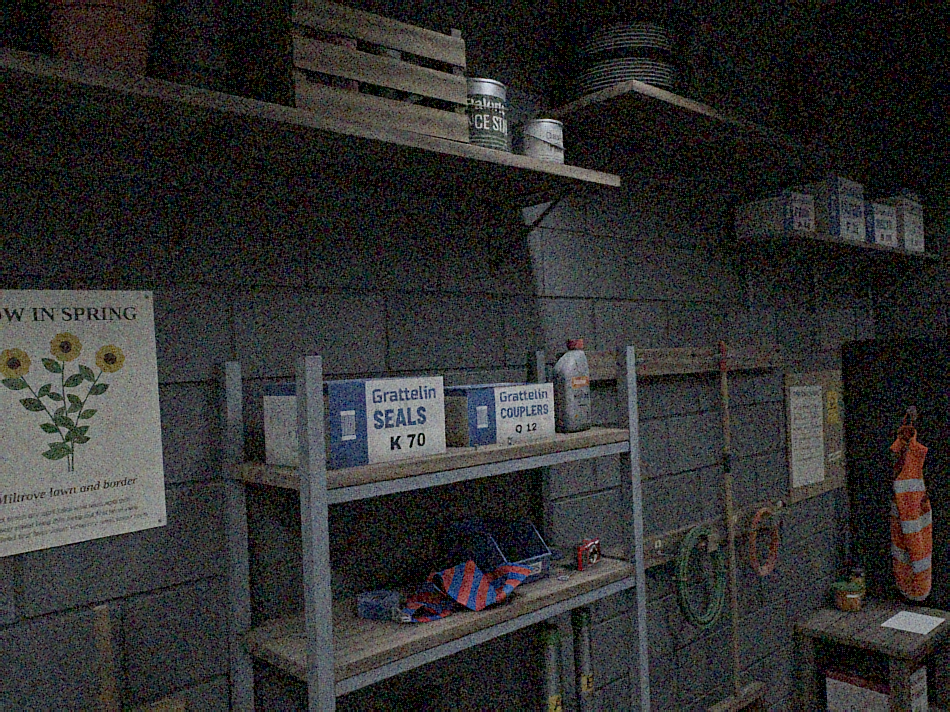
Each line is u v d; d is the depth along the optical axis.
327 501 1.401
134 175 1.533
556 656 1.876
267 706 1.683
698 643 2.810
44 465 1.406
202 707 1.589
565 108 2.224
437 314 2.041
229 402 1.606
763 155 2.669
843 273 3.756
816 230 3.003
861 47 3.998
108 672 1.398
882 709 3.130
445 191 1.997
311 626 1.381
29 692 1.381
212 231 1.637
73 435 1.440
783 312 3.332
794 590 3.319
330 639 1.391
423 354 2.006
